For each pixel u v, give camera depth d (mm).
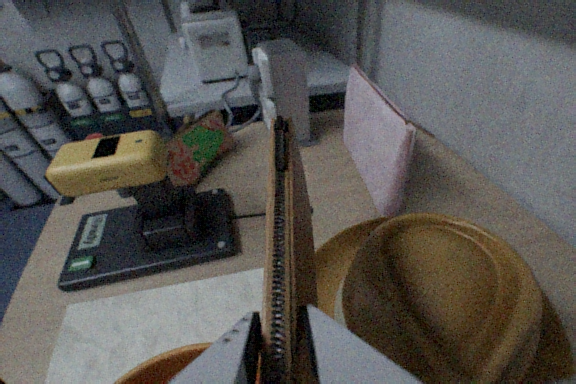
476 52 464
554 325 298
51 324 336
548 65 364
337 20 928
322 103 1311
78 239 412
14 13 1243
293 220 135
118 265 375
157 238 373
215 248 389
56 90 1513
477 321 230
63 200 316
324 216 449
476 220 427
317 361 83
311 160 563
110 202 499
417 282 251
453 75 525
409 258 271
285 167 155
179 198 397
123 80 1413
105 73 1518
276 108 544
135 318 337
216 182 526
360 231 406
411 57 626
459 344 218
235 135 651
